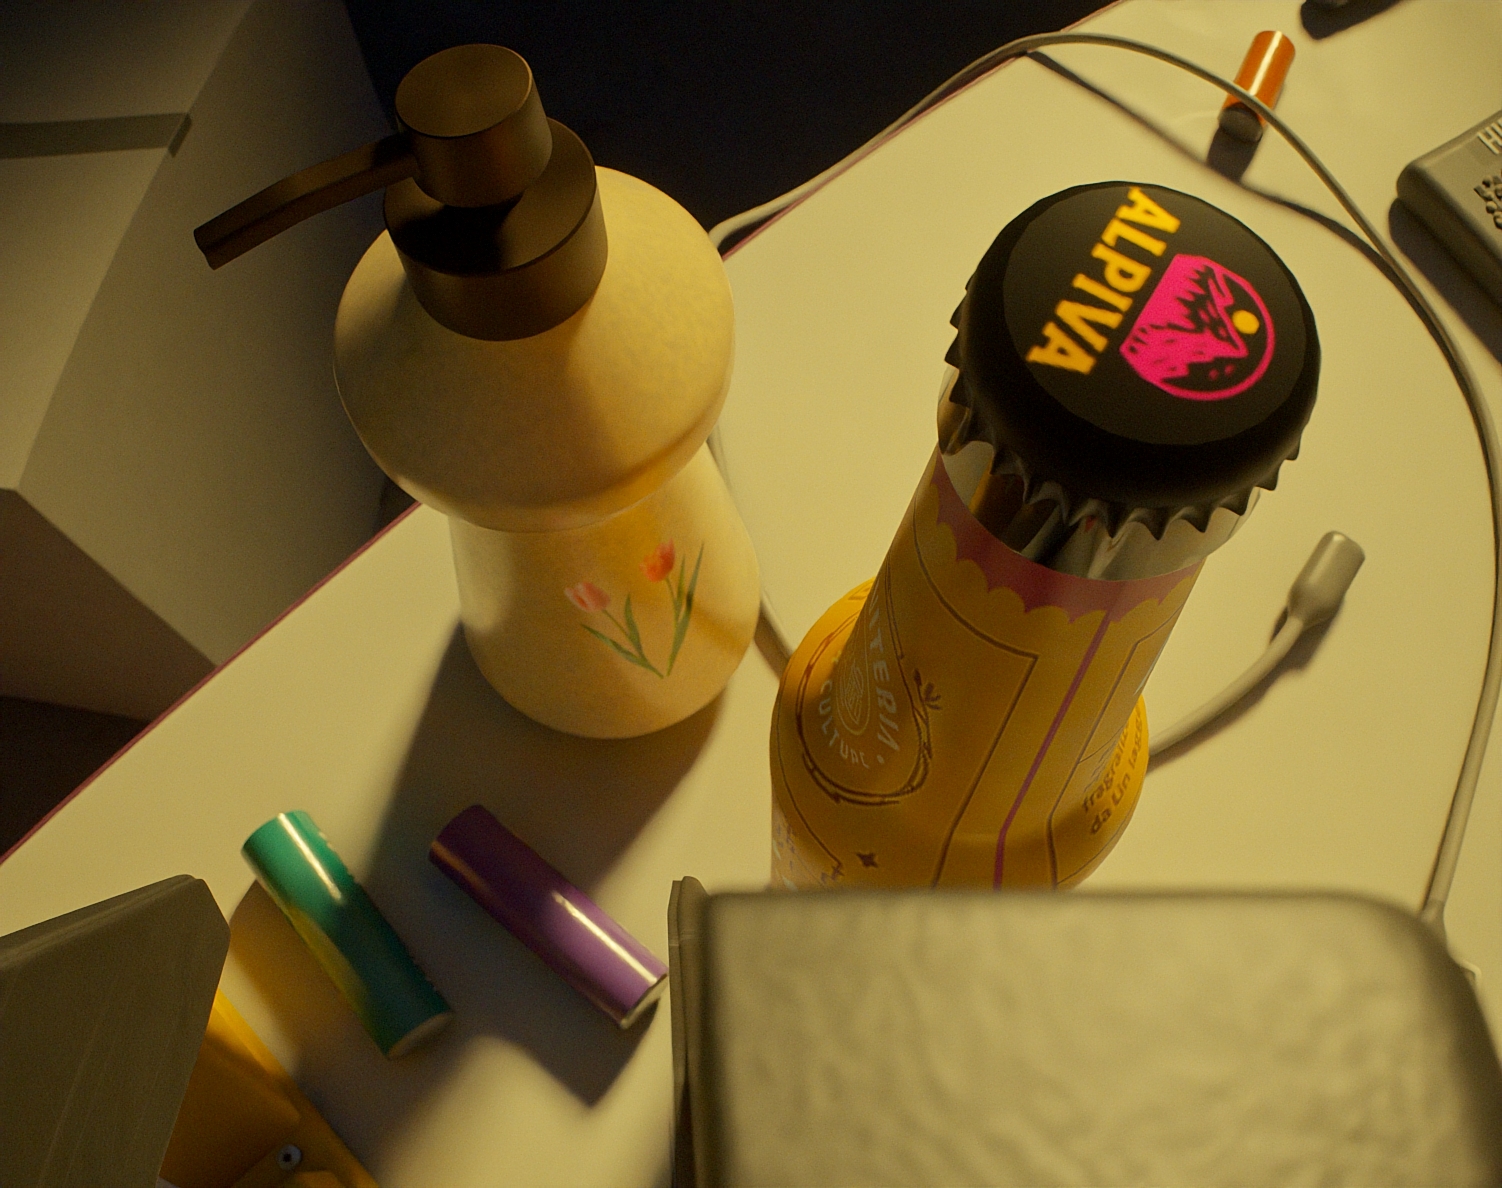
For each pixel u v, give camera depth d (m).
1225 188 0.345
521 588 0.251
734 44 1.326
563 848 0.315
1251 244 0.086
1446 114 0.350
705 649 0.287
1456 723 0.312
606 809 0.316
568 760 0.319
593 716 0.295
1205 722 0.310
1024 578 0.104
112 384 0.752
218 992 0.305
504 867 0.296
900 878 0.171
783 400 0.335
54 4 0.760
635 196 0.204
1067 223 0.087
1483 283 0.330
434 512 0.333
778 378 0.337
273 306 0.932
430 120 0.153
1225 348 0.084
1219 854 0.308
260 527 0.992
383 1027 0.291
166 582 0.871
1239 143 0.348
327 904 0.296
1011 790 0.146
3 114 0.743
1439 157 0.326
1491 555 0.320
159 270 0.767
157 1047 0.131
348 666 0.326
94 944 0.117
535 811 0.317
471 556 0.253
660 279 0.197
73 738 1.199
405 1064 0.306
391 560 0.331
